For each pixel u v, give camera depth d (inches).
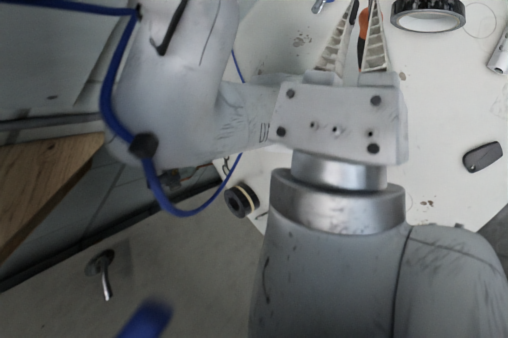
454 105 10.30
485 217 6.03
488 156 8.20
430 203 7.12
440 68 11.39
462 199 7.13
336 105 3.23
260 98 5.35
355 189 2.03
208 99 2.38
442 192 7.54
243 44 11.90
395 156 2.47
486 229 20.77
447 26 11.44
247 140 3.56
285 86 3.51
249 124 3.95
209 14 2.41
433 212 6.71
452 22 11.10
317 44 12.13
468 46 11.98
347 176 2.16
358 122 2.97
